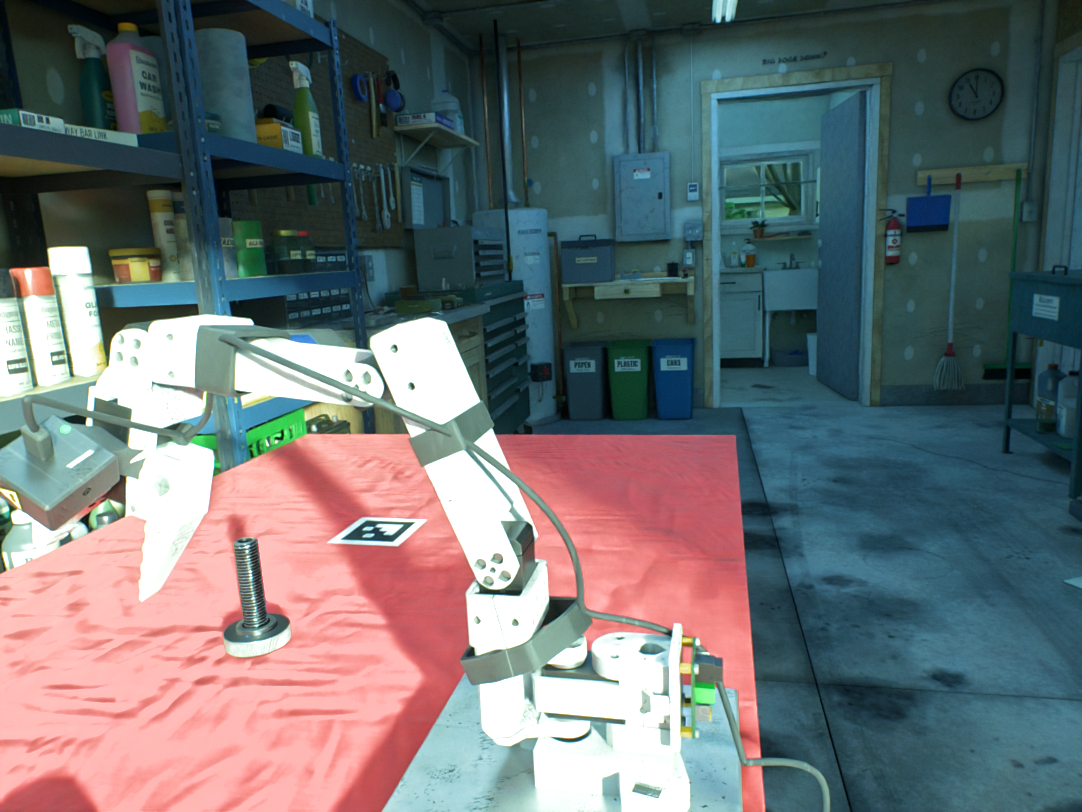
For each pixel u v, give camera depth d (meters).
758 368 7.035
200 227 1.655
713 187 5.124
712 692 0.393
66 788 0.463
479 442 0.410
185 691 0.563
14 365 1.242
